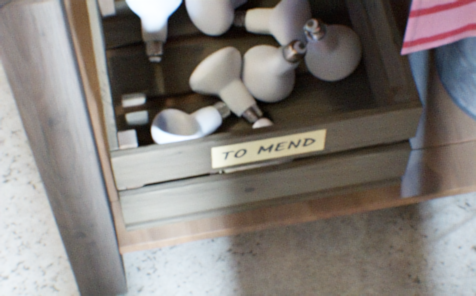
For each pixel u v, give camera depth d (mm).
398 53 1285
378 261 1531
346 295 1506
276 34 1472
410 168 1432
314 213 1401
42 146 1134
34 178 1597
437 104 1479
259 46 1461
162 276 1521
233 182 1320
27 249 1542
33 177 1597
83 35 1537
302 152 1287
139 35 1523
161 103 1482
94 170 1197
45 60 1006
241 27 1509
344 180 1372
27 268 1528
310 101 1470
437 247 1541
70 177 1200
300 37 1468
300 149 1280
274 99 1449
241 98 1429
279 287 1512
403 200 1415
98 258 1392
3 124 1641
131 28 1529
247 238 1549
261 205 1396
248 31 1539
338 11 1547
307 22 1400
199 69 1418
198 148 1233
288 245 1543
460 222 1559
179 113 1376
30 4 903
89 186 1226
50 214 1568
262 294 1508
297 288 1512
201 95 1488
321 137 1264
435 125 1463
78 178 1205
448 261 1530
